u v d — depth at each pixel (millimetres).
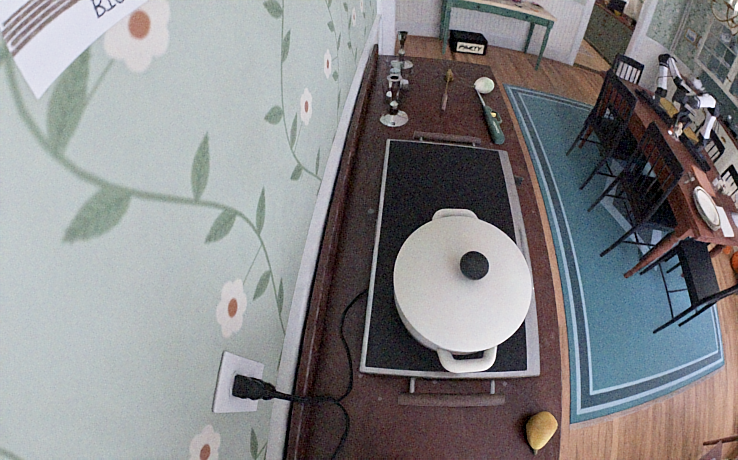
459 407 431
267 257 377
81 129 93
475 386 449
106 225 122
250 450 296
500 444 386
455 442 397
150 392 148
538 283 548
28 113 53
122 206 135
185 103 182
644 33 2195
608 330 1290
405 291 392
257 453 315
